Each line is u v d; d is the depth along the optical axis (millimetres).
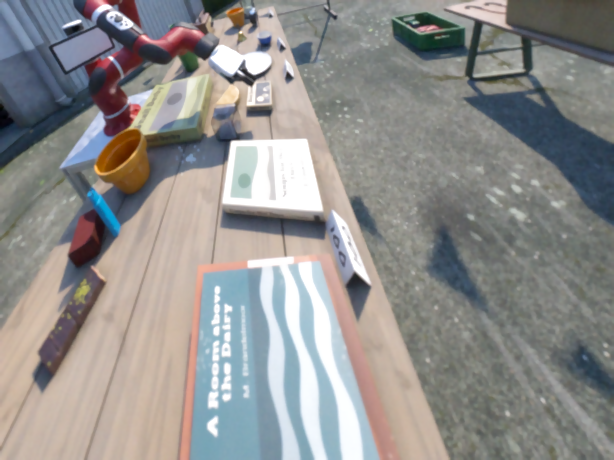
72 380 318
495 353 558
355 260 324
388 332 275
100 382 309
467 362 559
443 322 620
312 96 1593
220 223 445
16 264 1138
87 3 728
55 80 2634
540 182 819
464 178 898
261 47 1141
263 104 691
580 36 829
